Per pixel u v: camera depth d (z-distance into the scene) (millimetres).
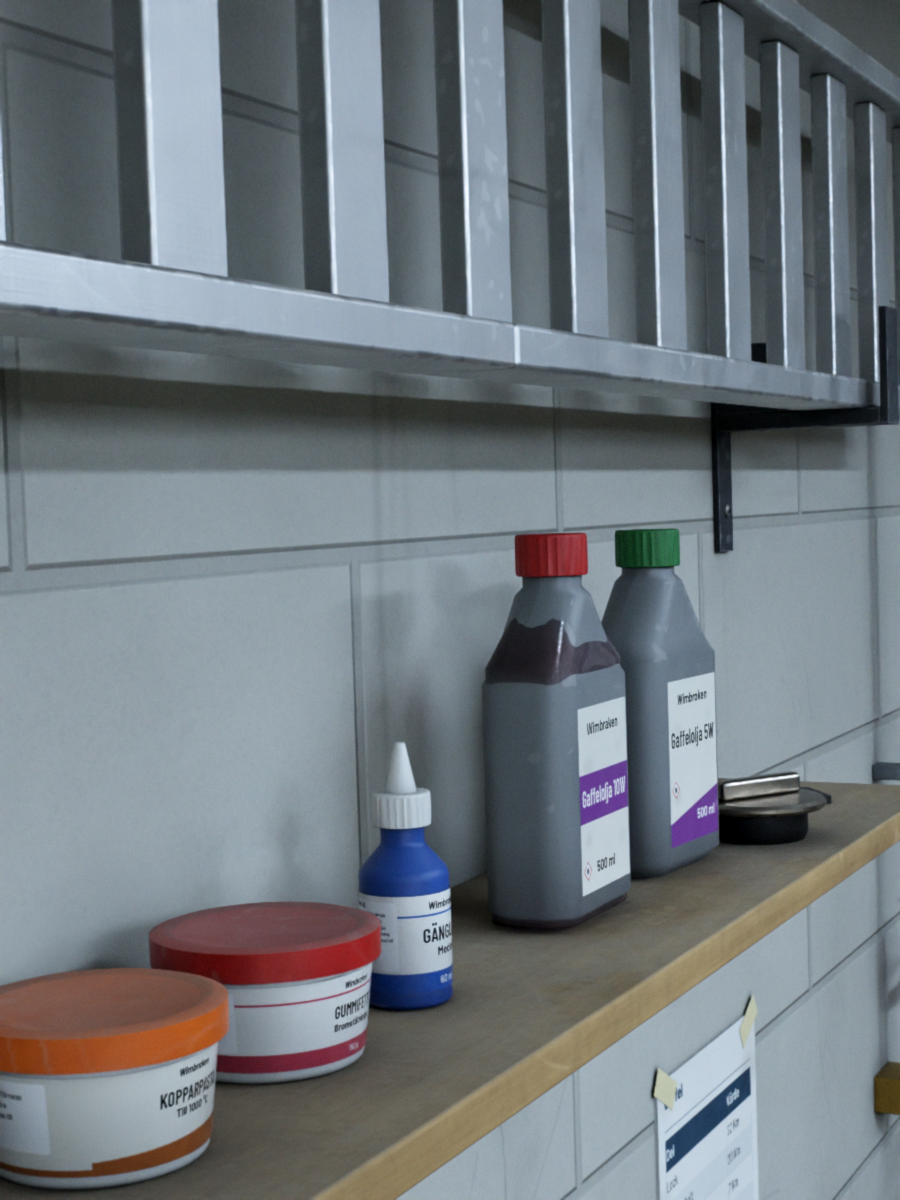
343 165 726
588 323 939
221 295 623
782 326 1232
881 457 1843
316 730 899
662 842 1016
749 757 1476
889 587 1868
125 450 767
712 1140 1388
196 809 810
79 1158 576
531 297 1119
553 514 1146
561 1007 771
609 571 1224
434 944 773
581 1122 1179
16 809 707
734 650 1446
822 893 1048
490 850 912
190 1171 594
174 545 797
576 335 885
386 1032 743
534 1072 708
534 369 845
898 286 1540
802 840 1121
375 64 749
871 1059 1797
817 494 1647
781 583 1553
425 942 771
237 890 838
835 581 1696
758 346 1381
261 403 858
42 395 721
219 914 735
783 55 1229
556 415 1150
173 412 797
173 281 599
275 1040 676
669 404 1323
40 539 720
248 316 637
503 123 853
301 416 888
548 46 922
